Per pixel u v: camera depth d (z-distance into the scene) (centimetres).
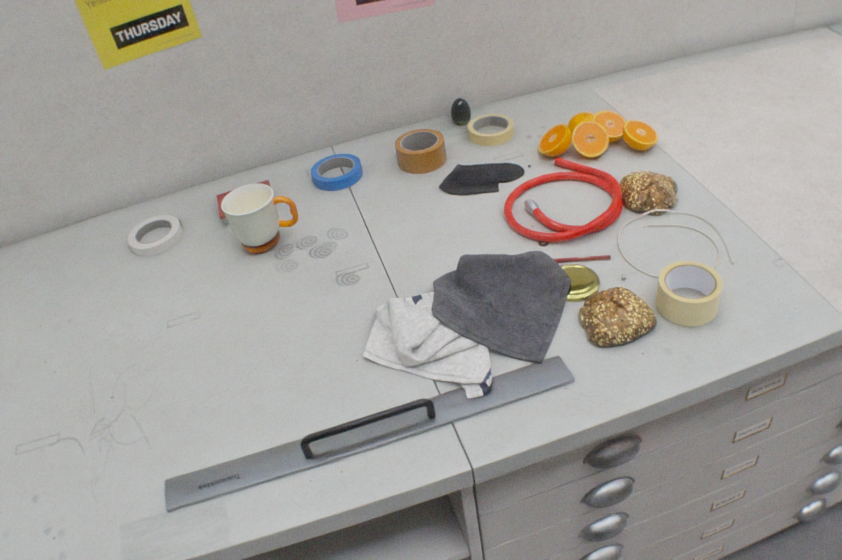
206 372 113.2
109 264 139.9
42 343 124.6
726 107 151.3
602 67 168.5
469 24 152.4
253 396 107.9
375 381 106.8
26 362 121.3
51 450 105.0
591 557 131.7
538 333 108.6
